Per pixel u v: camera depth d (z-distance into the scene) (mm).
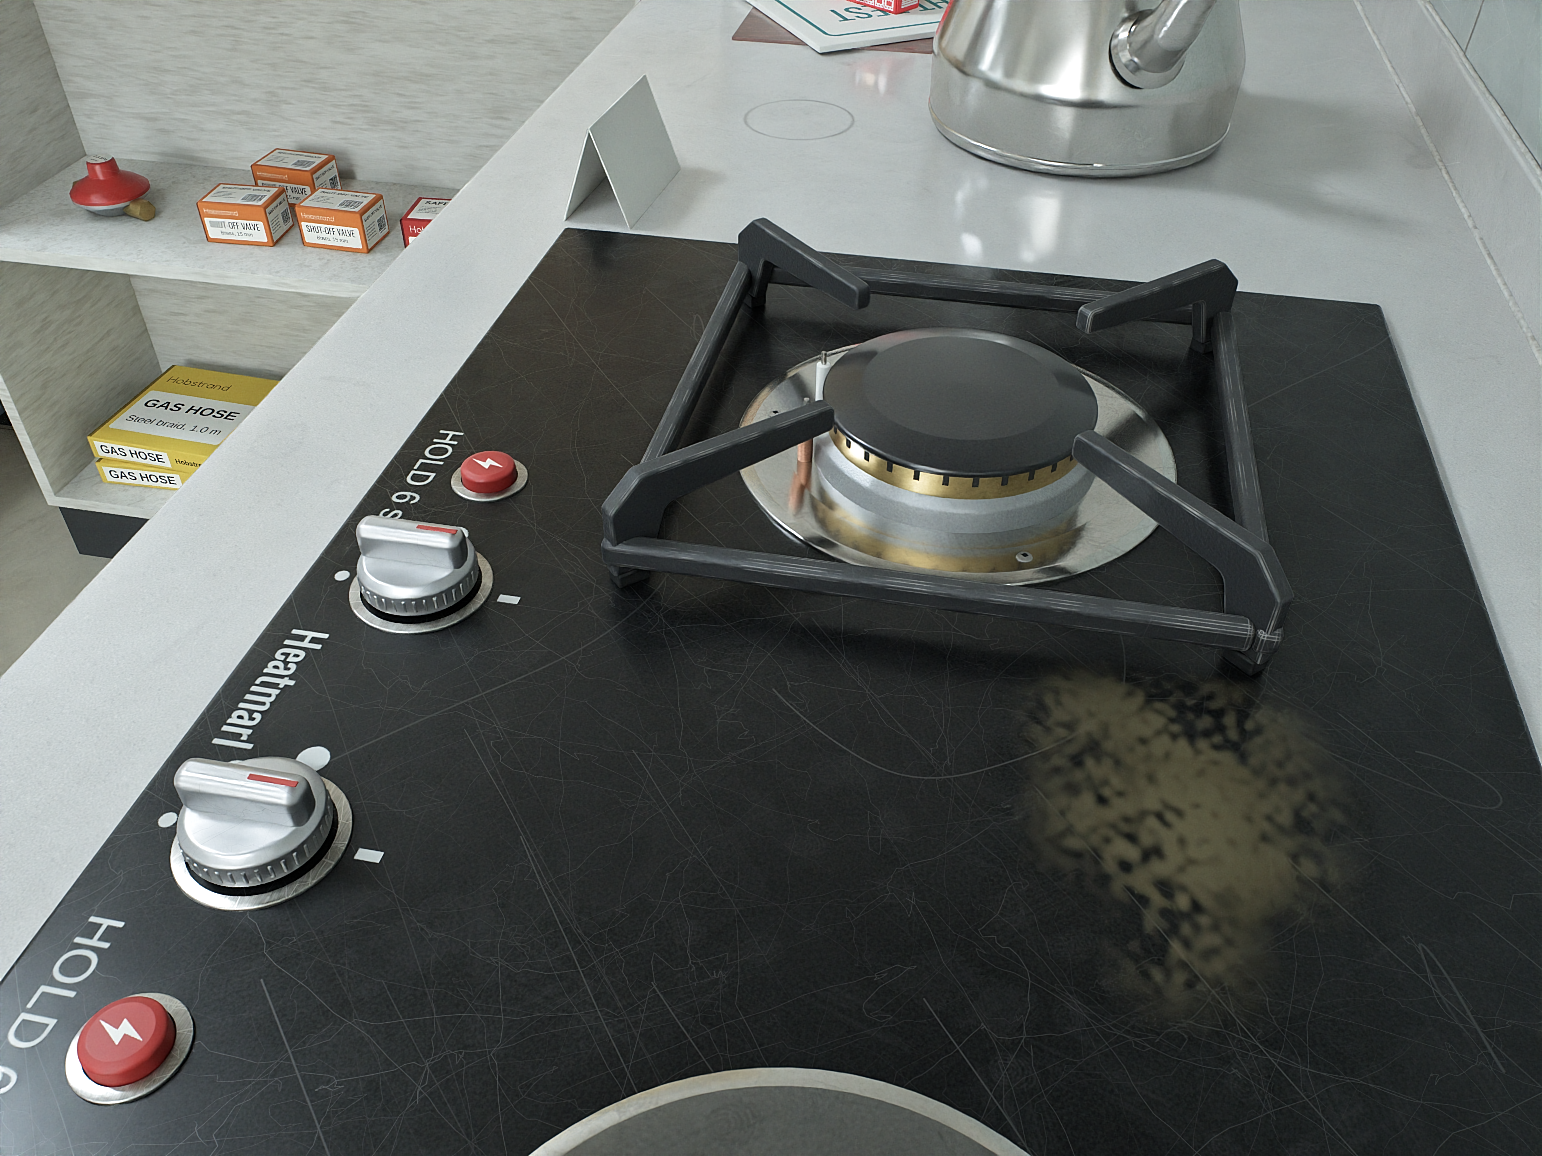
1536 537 503
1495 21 748
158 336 1897
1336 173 779
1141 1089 318
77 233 1534
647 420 550
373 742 406
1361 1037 329
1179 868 370
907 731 411
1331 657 438
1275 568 410
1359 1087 319
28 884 374
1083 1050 326
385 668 432
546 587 465
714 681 428
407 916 356
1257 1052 326
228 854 353
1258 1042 328
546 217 726
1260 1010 335
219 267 1467
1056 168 765
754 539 487
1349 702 422
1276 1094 317
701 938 351
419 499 506
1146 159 759
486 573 469
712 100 871
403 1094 316
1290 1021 333
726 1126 308
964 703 421
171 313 1864
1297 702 422
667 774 397
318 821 365
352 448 547
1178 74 733
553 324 615
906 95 880
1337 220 728
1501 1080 320
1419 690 426
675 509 502
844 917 357
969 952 348
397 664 434
